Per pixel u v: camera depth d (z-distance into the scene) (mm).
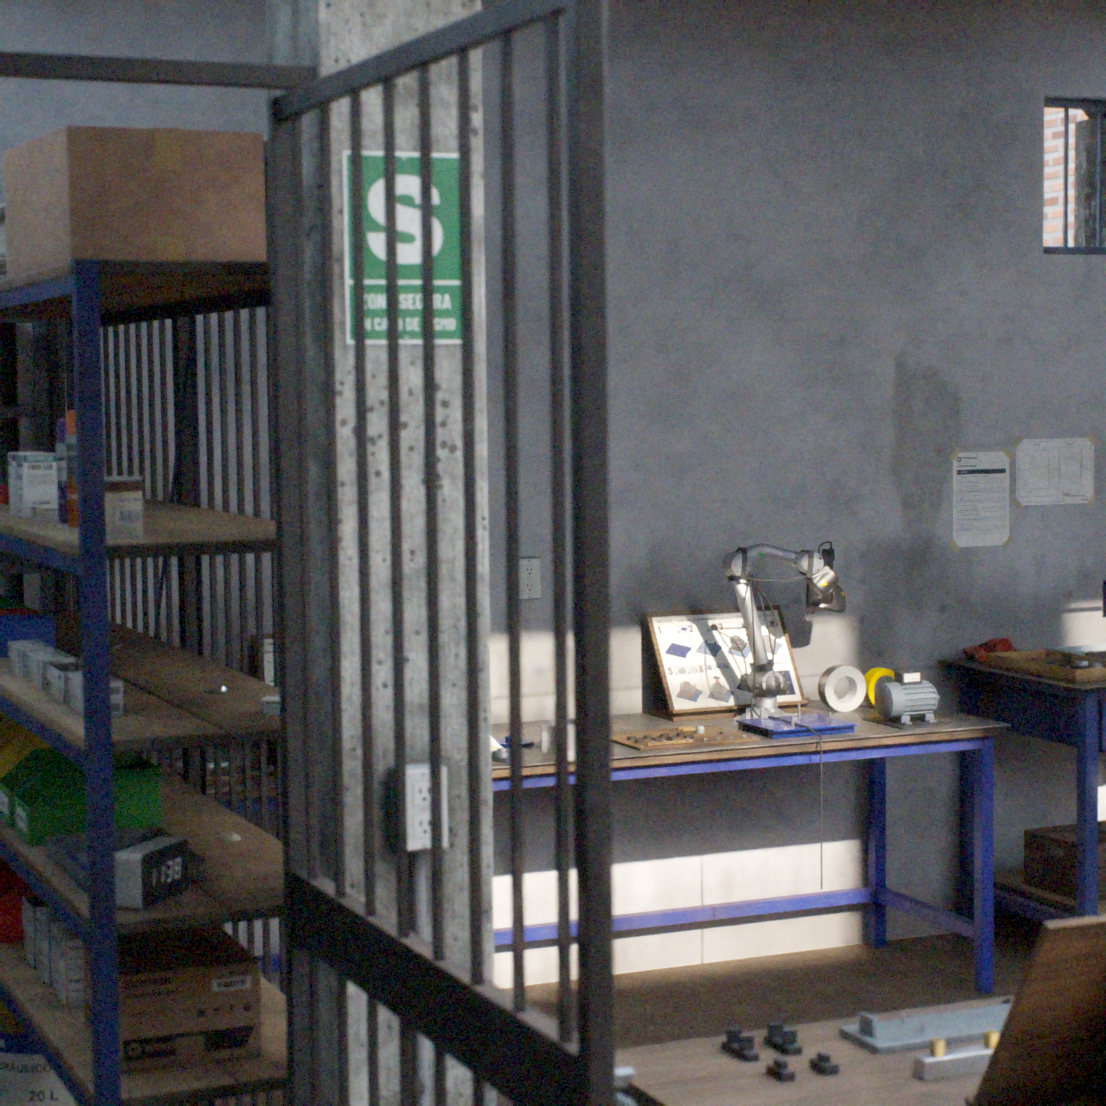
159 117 6103
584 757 2239
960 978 6723
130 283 3741
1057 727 6789
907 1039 3346
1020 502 7278
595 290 2208
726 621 6821
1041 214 7237
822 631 7021
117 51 6047
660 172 6699
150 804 4179
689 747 6132
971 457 7193
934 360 7116
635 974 6809
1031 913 6861
